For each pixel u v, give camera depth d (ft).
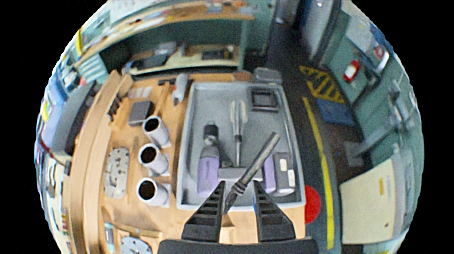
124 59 5.358
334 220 3.836
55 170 1.121
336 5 2.442
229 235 1.193
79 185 1.073
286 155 1.271
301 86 6.054
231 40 6.023
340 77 5.825
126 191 1.274
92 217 1.049
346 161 4.687
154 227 1.206
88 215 0.985
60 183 1.028
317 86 6.209
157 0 3.156
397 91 1.759
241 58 4.814
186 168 1.436
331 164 4.610
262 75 1.800
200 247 0.282
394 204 1.557
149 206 1.275
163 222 1.234
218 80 1.943
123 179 1.290
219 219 0.375
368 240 2.160
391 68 1.850
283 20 10.051
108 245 0.974
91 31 2.646
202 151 1.344
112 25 3.408
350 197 3.494
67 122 1.223
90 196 1.095
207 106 1.735
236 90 1.859
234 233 1.169
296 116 5.306
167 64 5.352
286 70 6.465
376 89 3.439
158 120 1.359
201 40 5.942
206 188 1.180
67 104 1.387
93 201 1.134
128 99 1.794
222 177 1.249
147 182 1.152
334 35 4.538
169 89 1.858
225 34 5.687
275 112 1.739
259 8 2.997
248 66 6.352
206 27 5.253
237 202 1.336
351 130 5.307
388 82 2.484
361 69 4.021
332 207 4.014
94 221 1.066
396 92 1.831
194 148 1.521
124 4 2.377
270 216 0.373
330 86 6.379
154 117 1.326
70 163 1.071
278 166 1.236
